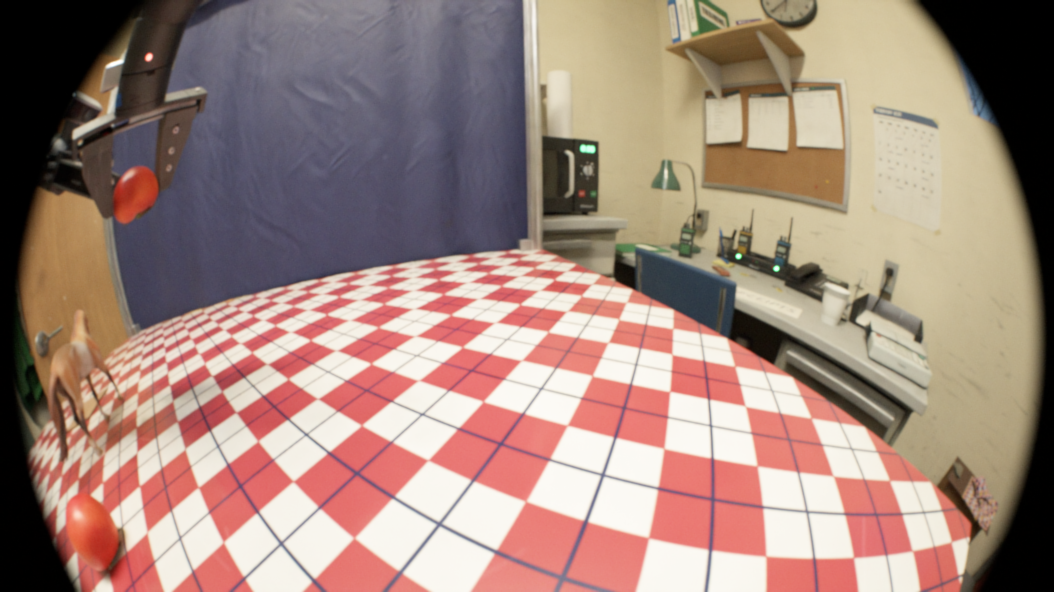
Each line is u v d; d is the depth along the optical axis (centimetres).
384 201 62.0
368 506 13.9
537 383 24.7
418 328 34.8
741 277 90.6
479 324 35.4
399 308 41.1
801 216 89.6
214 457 14.5
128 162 21.7
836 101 52.3
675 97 128.7
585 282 50.1
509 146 66.0
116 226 26.3
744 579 9.2
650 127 142.6
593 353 28.8
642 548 11.9
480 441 18.9
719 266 96.9
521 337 32.1
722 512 12.9
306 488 14.3
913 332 48.2
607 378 25.0
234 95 34.3
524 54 55.1
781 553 9.7
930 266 39.3
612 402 22.2
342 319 38.3
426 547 12.2
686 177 143.5
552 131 95.1
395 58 47.2
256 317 41.6
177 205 38.3
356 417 20.6
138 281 37.4
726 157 114.6
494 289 47.3
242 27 24.2
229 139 39.4
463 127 61.3
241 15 21.5
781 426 17.9
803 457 14.8
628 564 11.2
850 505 10.3
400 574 10.7
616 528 13.1
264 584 8.2
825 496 11.6
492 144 64.5
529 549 12.3
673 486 15.0
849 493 11.1
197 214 42.2
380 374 25.9
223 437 16.6
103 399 15.0
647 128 142.4
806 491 12.5
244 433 17.5
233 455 15.2
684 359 27.3
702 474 15.4
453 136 61.4
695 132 126.8
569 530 13.2
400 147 58.3
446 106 57.2
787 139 81.1
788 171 87.4
